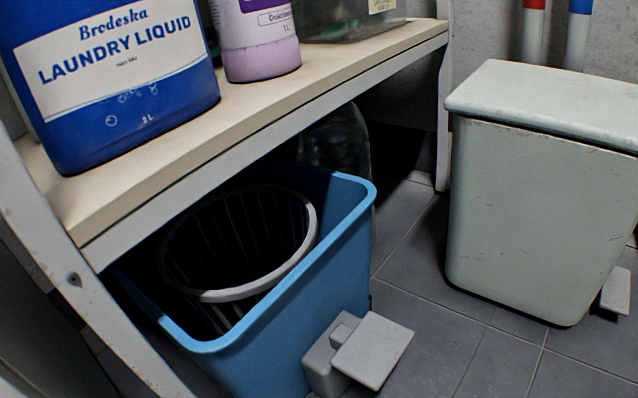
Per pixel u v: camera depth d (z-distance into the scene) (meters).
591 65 0.465
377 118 0.832
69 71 0.201
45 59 0.188
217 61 0.484
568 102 0.328
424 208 0.727
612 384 0.357
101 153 0.240
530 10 0.422
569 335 0.434
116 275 0.347
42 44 0.182
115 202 0.202
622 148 0.266
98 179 0.226
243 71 0.337
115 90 0.228
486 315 0.496
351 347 0.357
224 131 0.254
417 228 0.680
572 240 0.357
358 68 0.362
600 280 0.363
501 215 0.408
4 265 0.343
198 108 0.284
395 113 0.791
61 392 0.226
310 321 0.375
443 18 0.527
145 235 0.227
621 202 0.293
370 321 0.379
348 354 0.350
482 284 0.494
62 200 0.212
